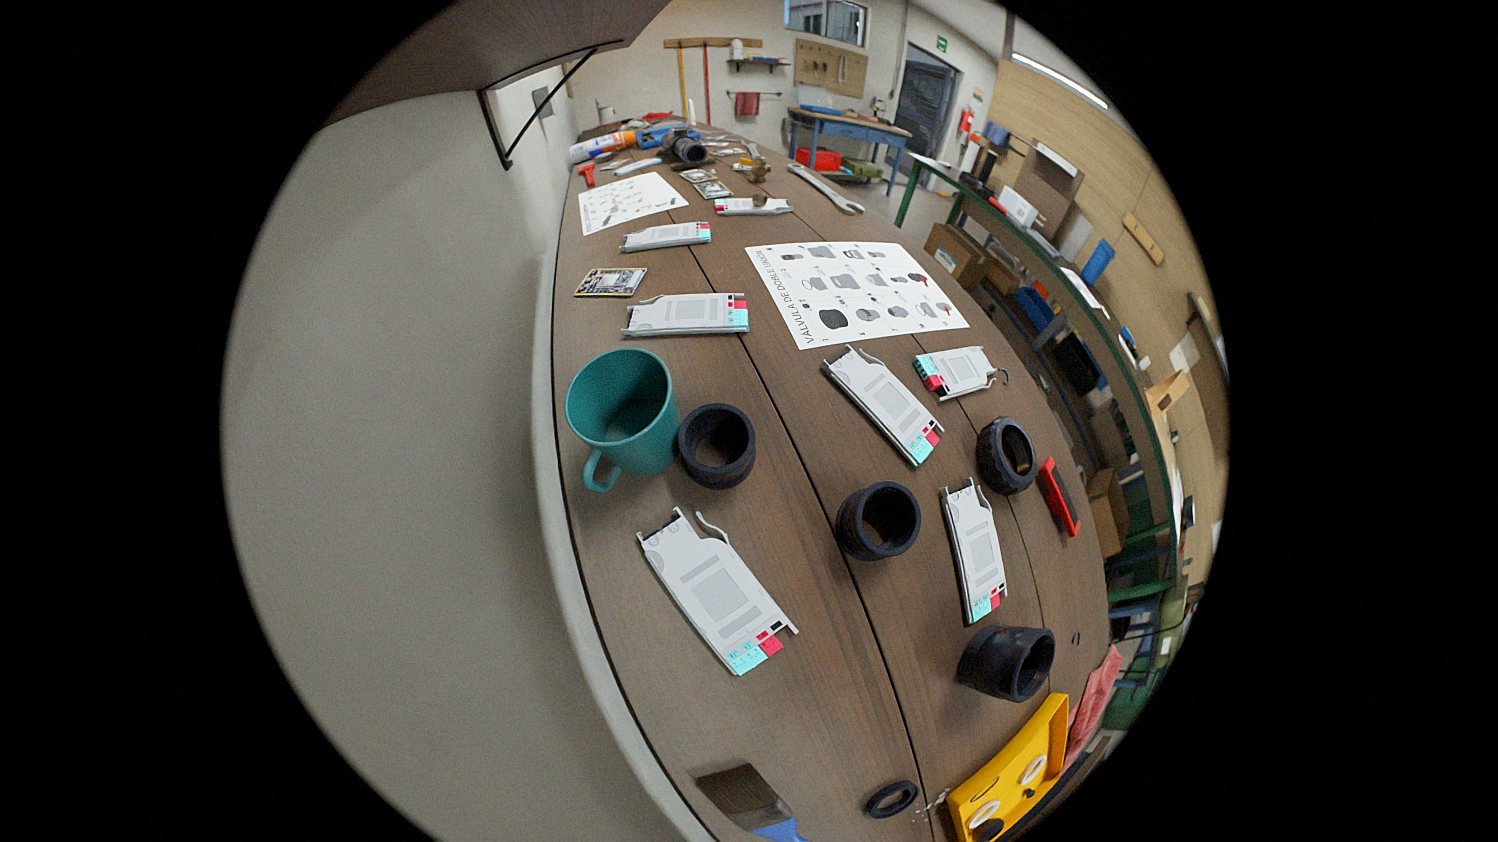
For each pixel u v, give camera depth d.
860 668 0.183
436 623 0.076
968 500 0.229
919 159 0.890
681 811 0.120
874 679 0.177
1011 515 0.226
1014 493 0.222
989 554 0.204
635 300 0.359
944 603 0.199
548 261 0.435
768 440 0.274
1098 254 0.416
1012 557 0.206
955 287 0.383
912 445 0.257
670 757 0.149
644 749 0.166
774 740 0.157
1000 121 0.517
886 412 0.271
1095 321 0.460
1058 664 0.123
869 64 1.104
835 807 0.106
